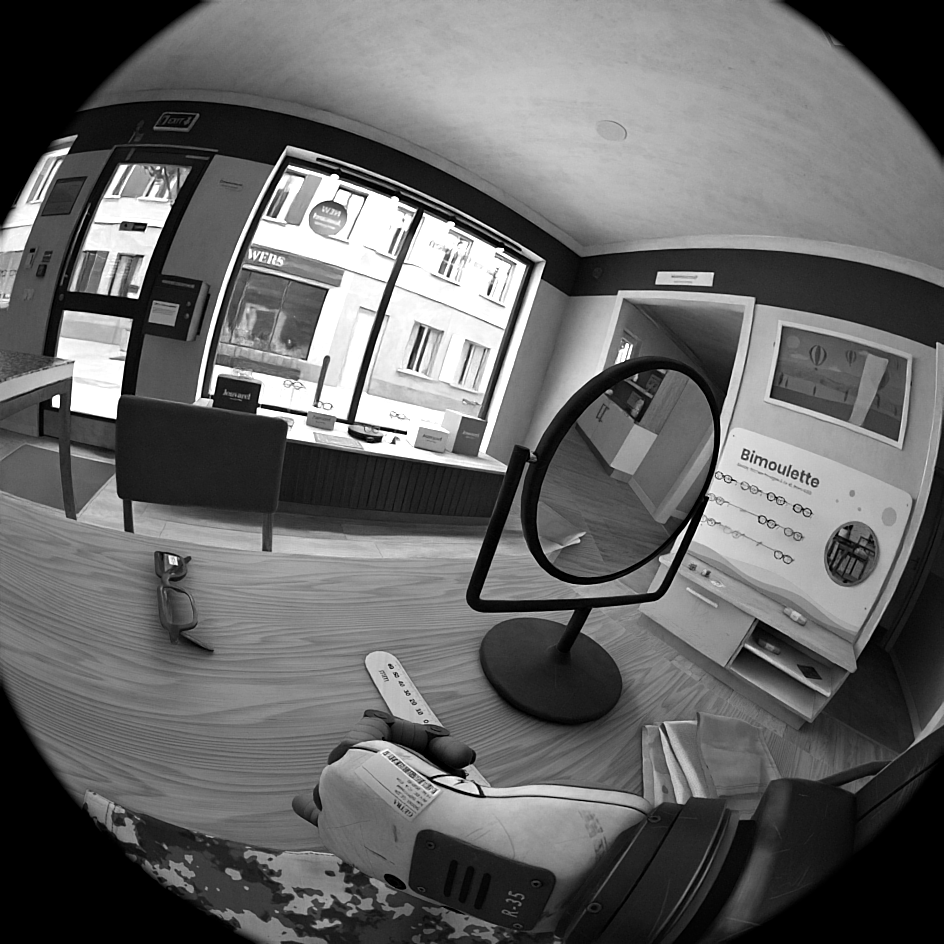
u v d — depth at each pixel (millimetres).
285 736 140
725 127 833
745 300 1708
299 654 215
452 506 2439
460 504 2473
